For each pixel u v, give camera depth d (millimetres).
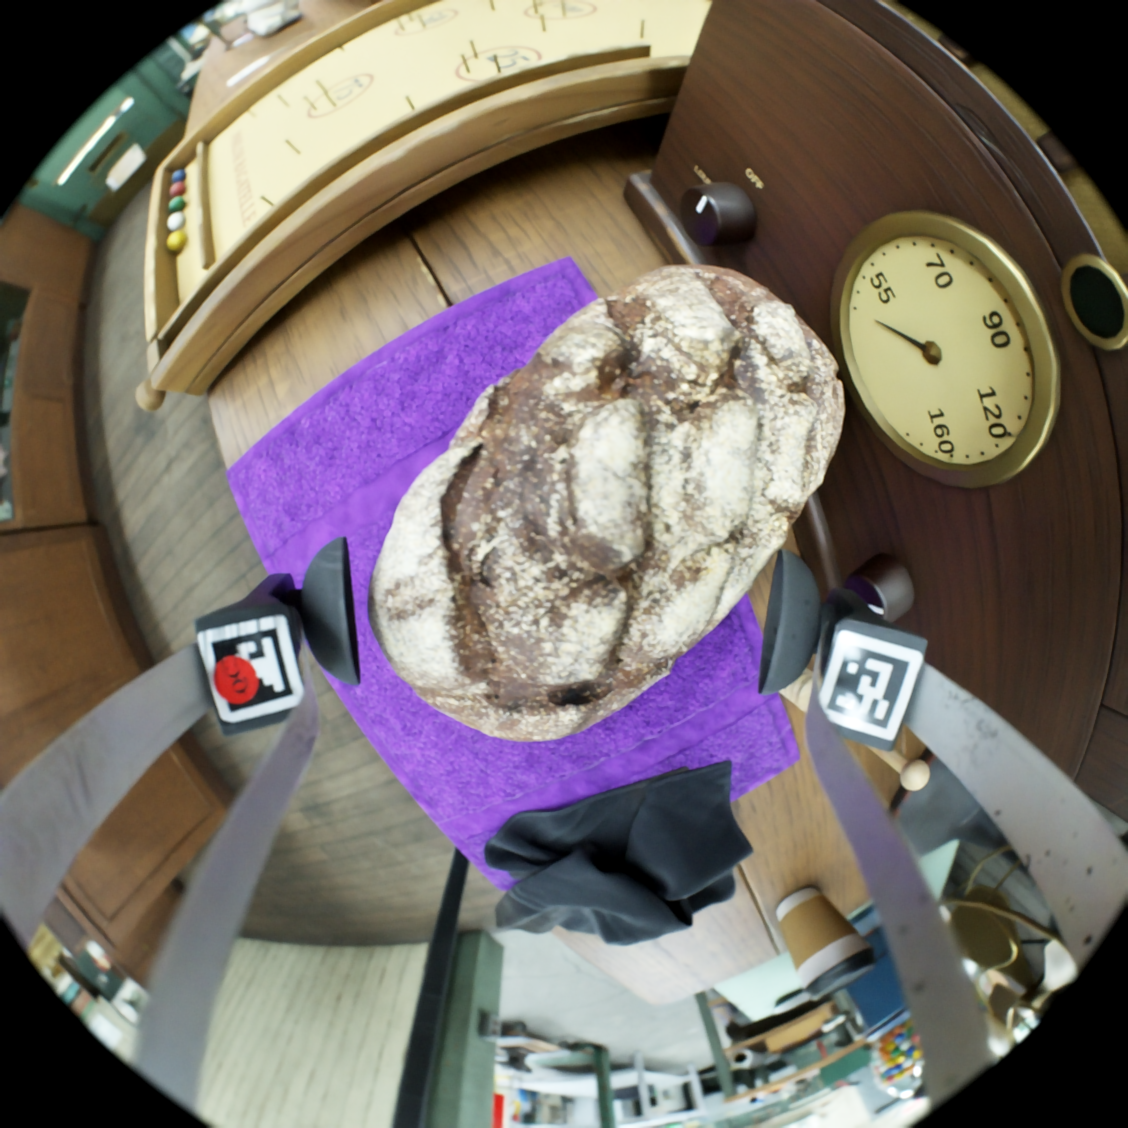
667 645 95
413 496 82
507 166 153
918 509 103
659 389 80
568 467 78
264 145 108
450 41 86
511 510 83
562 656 85
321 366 169
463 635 86
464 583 85
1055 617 50
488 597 86
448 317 164
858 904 252
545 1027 1371
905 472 103
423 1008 313
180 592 928
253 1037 472
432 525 79
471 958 1005
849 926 171
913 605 121
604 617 82
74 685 556
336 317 165
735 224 102
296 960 1069
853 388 106
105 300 700
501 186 156
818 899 212
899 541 119
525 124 104
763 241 106
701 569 88
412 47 87
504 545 84
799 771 211
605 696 102
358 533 178
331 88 96
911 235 50
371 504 176
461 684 92
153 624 939
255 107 94
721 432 75
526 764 198
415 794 200
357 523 177
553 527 80
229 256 112
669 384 80
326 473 173
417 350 166
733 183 95
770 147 68
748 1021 973
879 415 102
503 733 107
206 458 874
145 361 796
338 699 989
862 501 133
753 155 77
